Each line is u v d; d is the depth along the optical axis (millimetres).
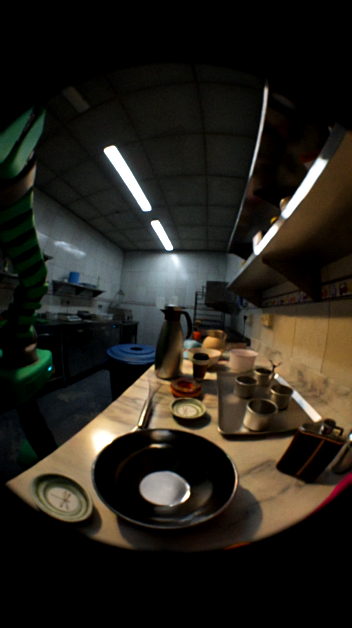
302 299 578
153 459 165
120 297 4026
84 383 1751
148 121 597
